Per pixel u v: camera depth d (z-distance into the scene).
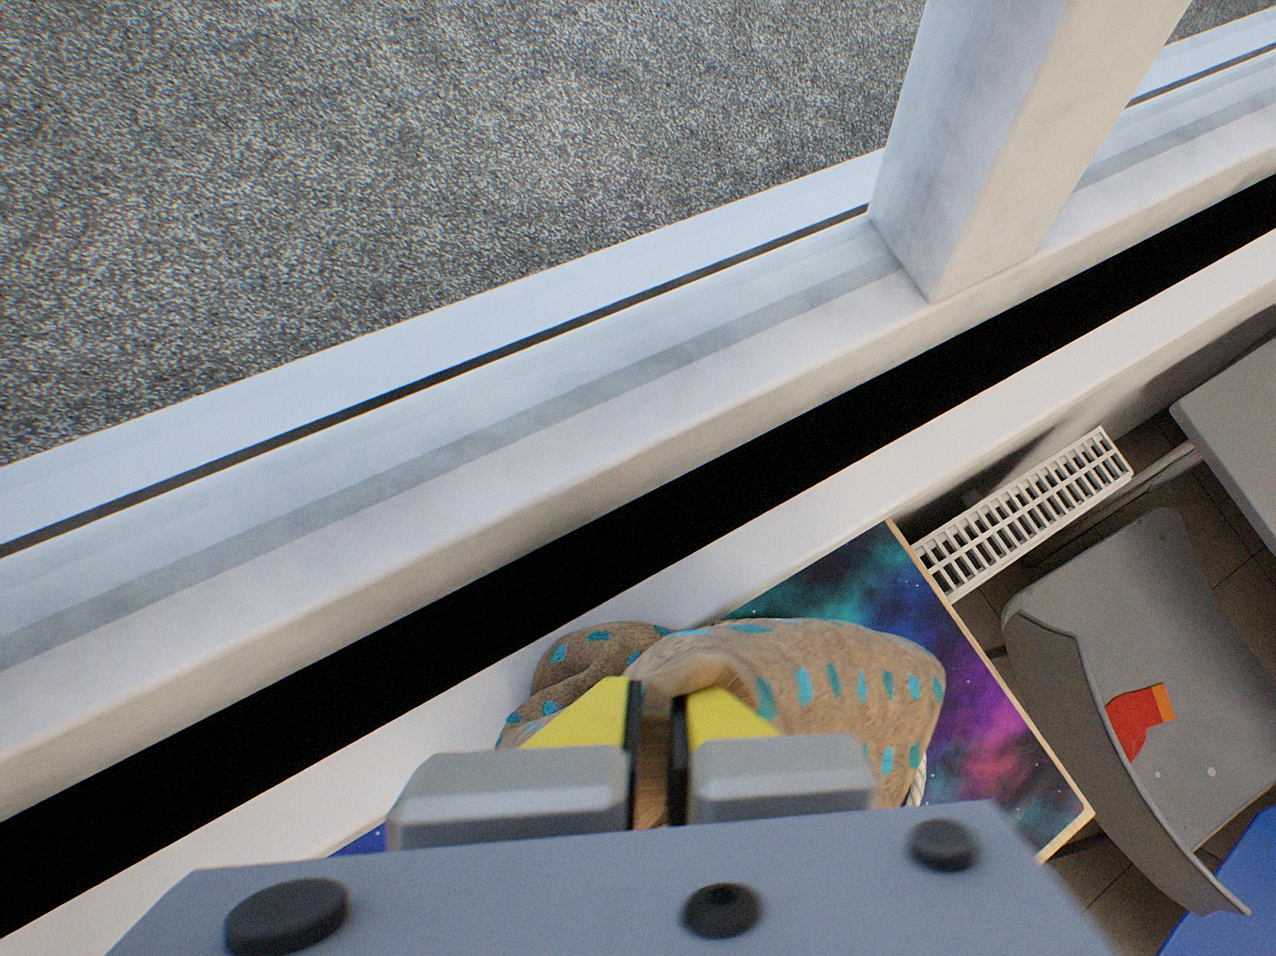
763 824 0.067
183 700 0.300
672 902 0.056
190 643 0.284
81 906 0.299
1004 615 1.113
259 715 0.332
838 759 0.081
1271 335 1.752
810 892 0.059
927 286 0.413
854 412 0.457
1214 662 1.237
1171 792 1.145
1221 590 1.828
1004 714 0.589
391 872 0.056
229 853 0.317
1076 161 0.369
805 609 0.566
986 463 0.801
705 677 0.115
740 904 0.054
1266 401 1.042
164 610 0.285
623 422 0.355
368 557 0.309
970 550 0.759
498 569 0.376
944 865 0.063
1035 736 0.591
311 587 0.300
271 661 0.315
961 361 0.490
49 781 0.292
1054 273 0.500
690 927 0.053
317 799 0.330
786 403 0.413
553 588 0.381
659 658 0.117
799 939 0.053
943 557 0.750
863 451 0.452
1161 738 1.175
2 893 0.294
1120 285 0.548
